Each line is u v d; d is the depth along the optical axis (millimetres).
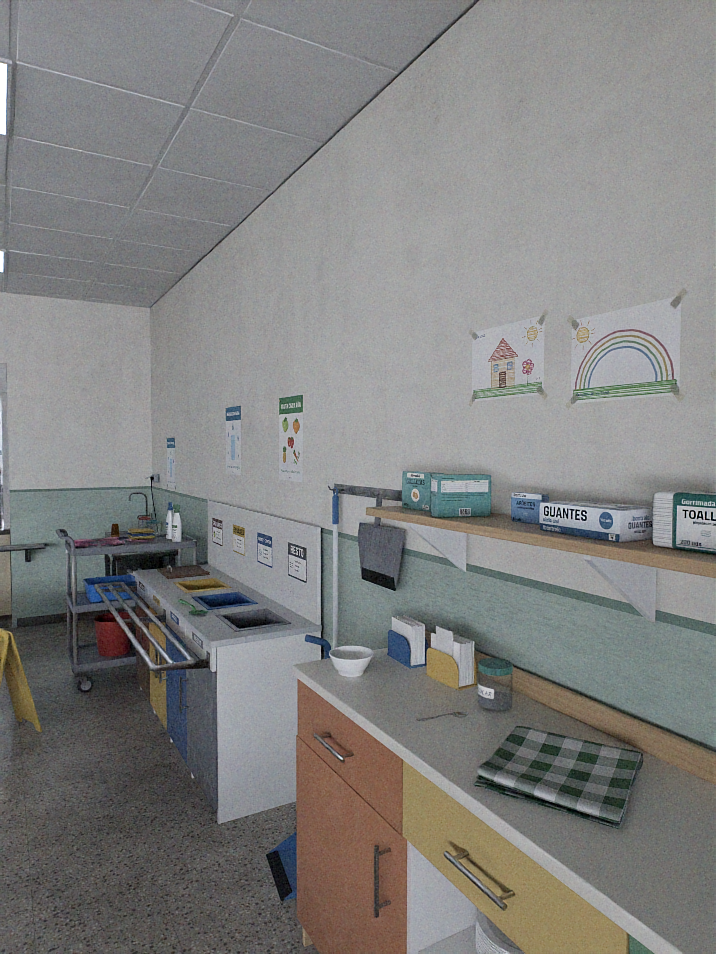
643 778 1294
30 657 4780
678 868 1016
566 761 1329
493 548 1883
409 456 2259
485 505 1738
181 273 4850
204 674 2726
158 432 5816
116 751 3298
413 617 2258
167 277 4946
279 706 2776
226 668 2650
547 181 1670
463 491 1718
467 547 1988
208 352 4386
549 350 1676
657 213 1395
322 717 1810
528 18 1717
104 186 3231
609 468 1519
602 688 1549
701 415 1317
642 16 1417
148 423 6065
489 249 1872
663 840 1089
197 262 4563
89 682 4093
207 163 2969
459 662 1775
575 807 1152
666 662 1398
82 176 3113
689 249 1332
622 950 937
